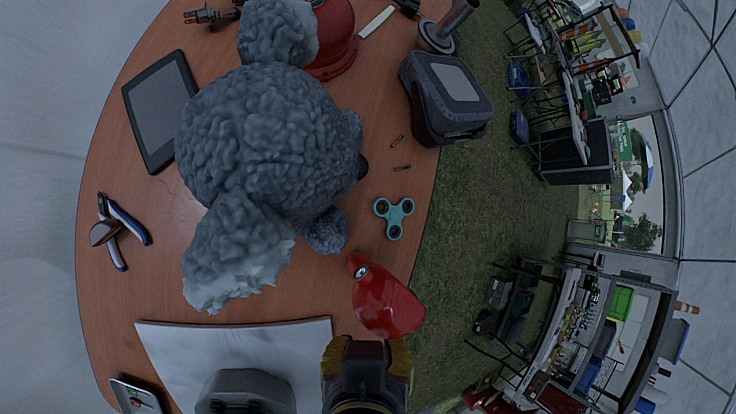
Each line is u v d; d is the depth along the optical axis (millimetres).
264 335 198
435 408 1379
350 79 247
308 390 215
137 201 153
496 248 1494
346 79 245
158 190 165
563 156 1374
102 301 119
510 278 1600
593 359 624
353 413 51
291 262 224
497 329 1640
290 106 51
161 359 140
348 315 249
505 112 1570
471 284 1381
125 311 134
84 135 113
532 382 702
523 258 1606
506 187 1536
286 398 173
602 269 1762
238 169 51
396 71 272
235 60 192
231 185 51
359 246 254
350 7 174
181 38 158
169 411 133
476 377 1589
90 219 120
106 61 106
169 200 171
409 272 282
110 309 123
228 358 179
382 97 264
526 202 1714
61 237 90
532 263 1584
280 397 168
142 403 112
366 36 251
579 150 977
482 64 1467
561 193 2312
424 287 1199
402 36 278
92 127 123
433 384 1320
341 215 206
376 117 260
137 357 131
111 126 130
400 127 274
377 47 261
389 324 113
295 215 76
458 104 225
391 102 269
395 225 261
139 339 138
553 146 1501
